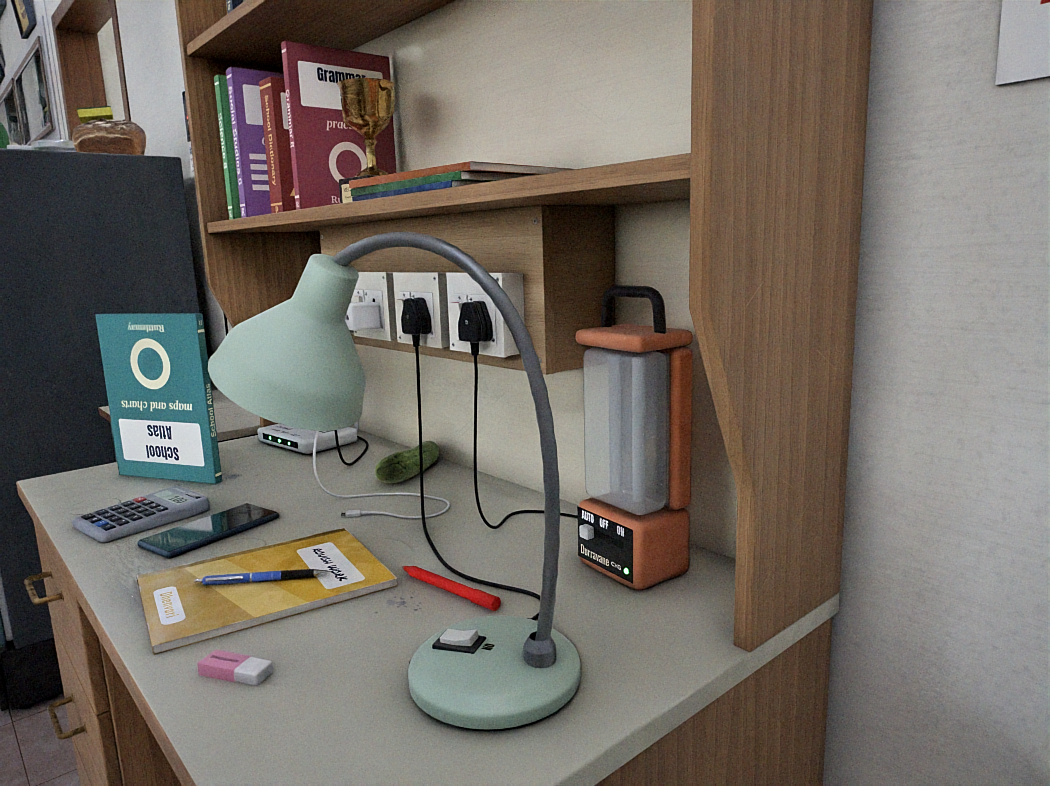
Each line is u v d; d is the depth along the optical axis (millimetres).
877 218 654
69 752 1674
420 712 558
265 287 1398
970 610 645
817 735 742
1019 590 613
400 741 526
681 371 719
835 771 773
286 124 1170
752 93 521
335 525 948
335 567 800
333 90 1097
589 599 727
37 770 1618
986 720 649
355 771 497
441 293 906
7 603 1778
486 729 530
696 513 840
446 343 921
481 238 873
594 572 787
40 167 1706
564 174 616
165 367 1121
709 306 520
